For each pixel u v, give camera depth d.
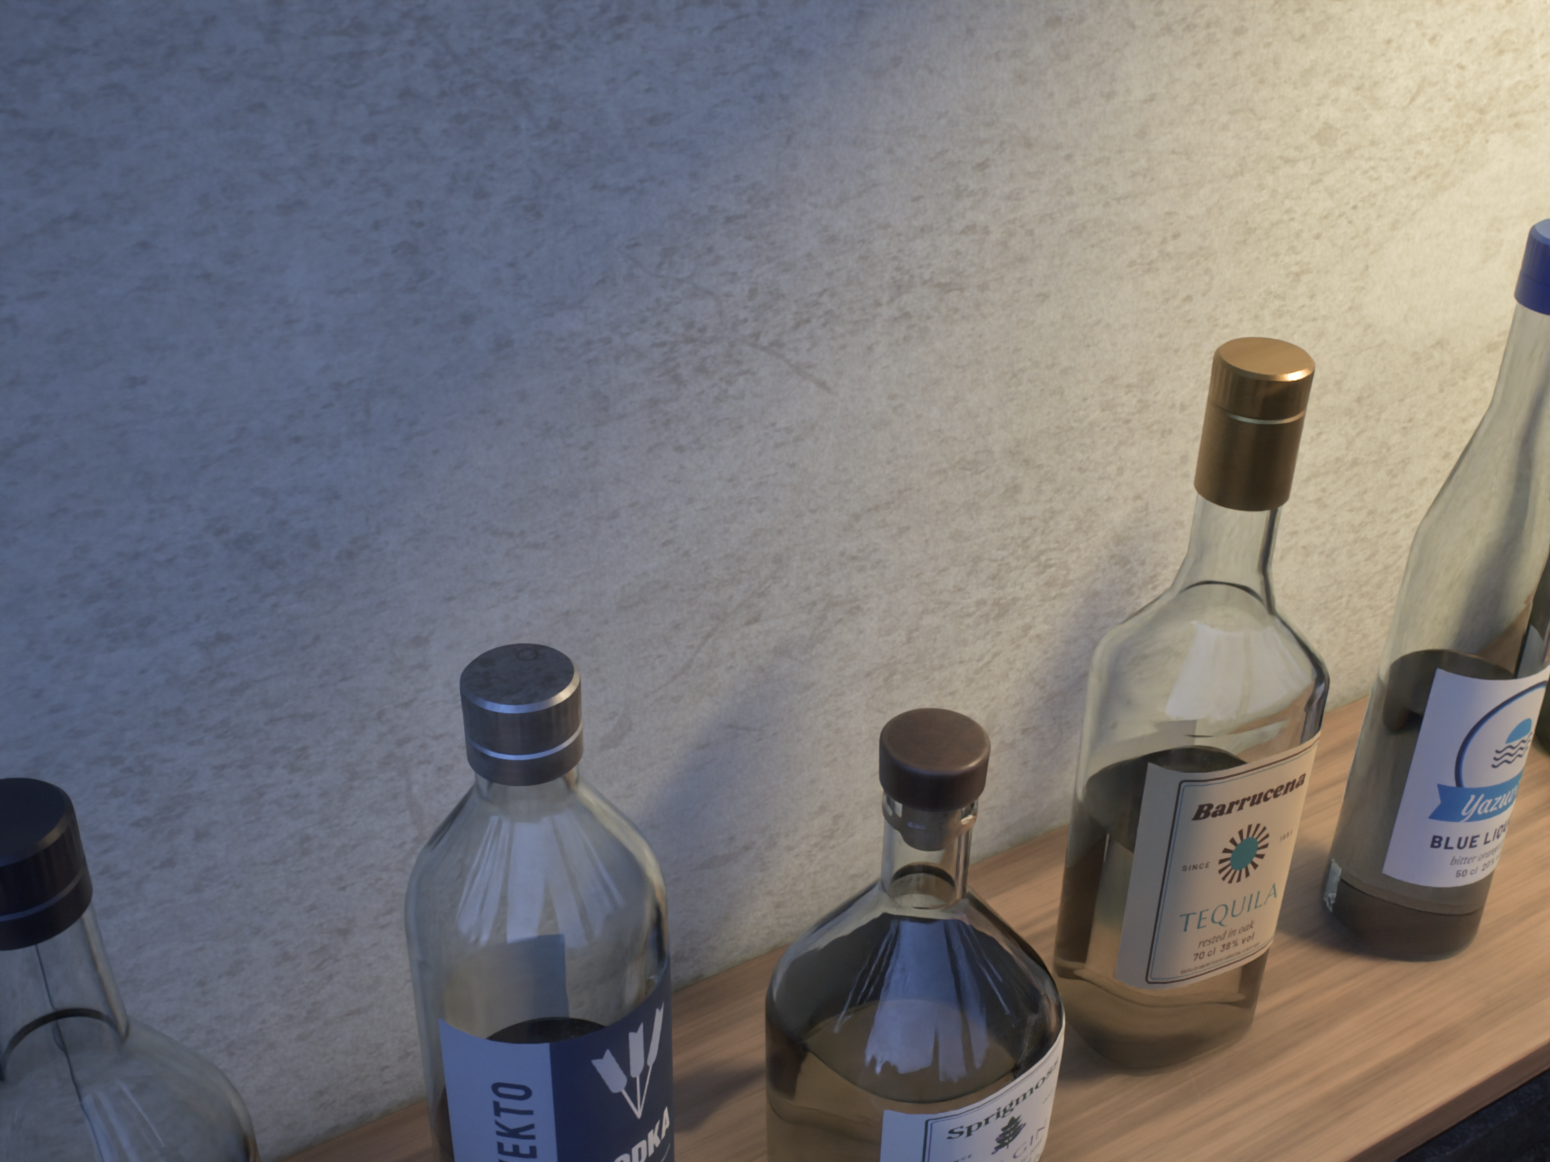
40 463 0.515
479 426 0.587
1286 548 0.858
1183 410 0.771
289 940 0.646
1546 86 0.798
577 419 0.606
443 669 0.626
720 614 0.683
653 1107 0.553
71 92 0.472
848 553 0.704
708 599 0.676
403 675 0.618
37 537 0.525
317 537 0.574
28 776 0.560
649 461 0.631
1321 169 0.745
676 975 0.768
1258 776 0.649
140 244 0.500
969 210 0.655
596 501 0.627
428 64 0.520
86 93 0.474
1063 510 0.760
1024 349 0.703
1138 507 0.785
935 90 0.621
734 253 0.608
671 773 0.709
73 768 0.567
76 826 0.419
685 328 0.612
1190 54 0.676
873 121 0.613
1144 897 0.672
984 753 0.571
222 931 0.628
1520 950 0.789
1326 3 0.701
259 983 0.648
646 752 0.697
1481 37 0.760
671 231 0.591
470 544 0.607
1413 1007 0.760
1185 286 0.735
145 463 0.532
